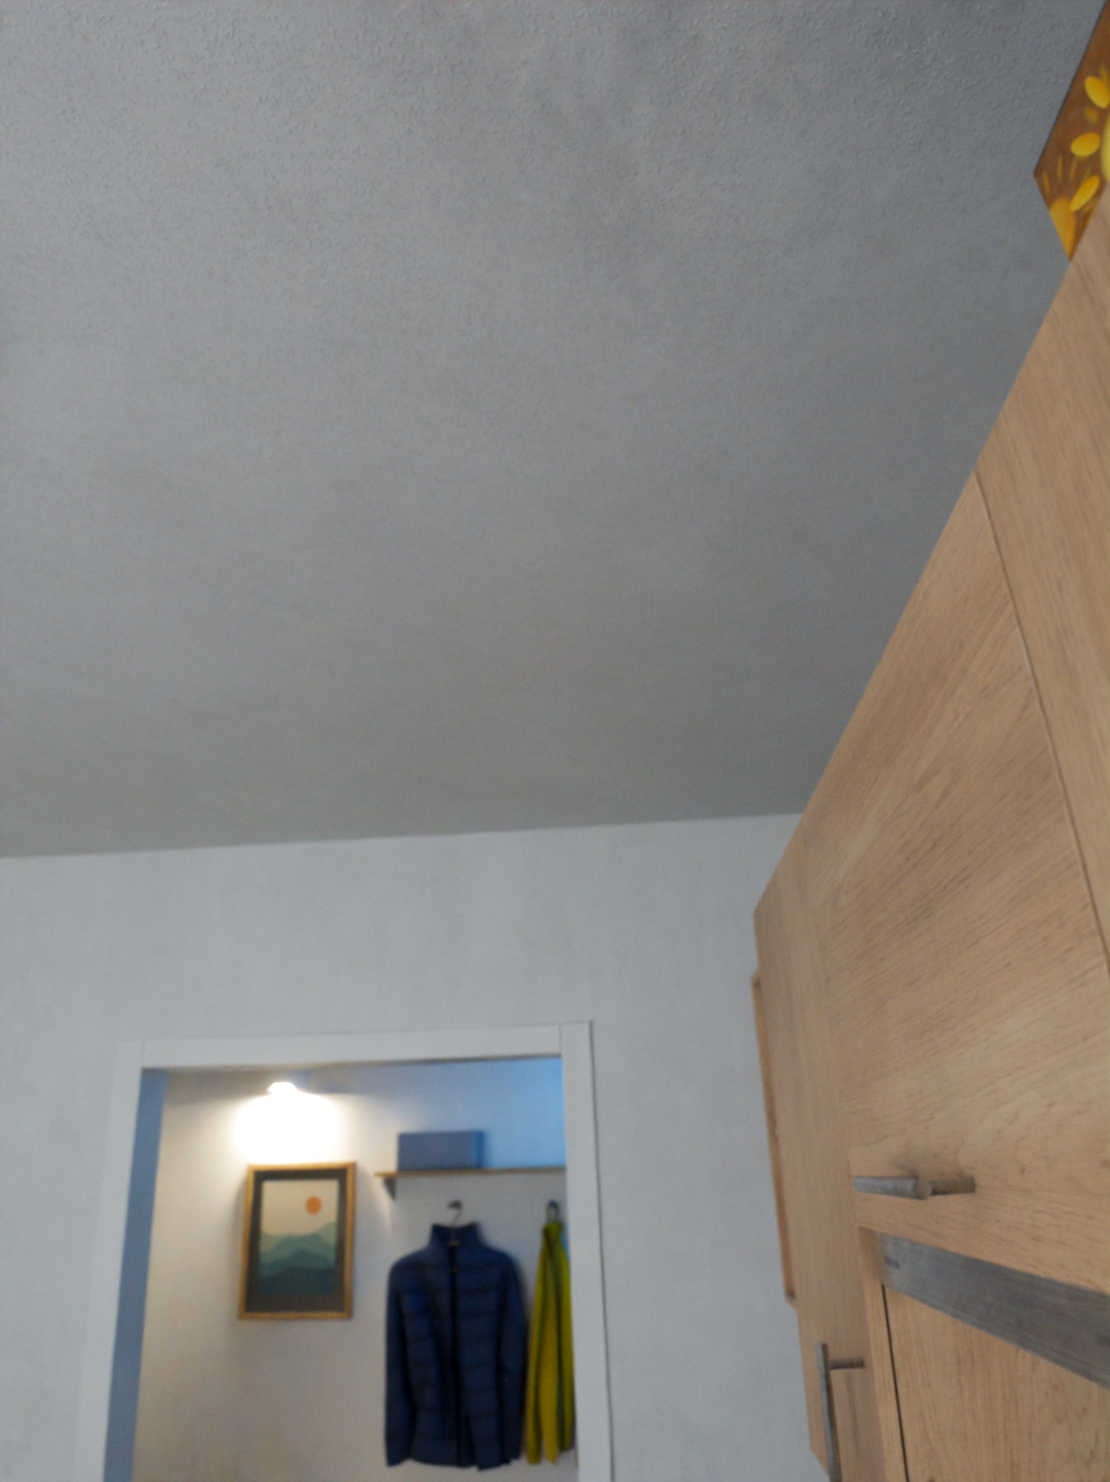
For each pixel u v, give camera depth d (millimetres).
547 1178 3505
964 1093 598
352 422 998
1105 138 448
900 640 679
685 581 1300
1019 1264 518
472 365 933
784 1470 1687
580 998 2067
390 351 912
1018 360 946
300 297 848
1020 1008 507
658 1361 1776
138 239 783
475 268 829
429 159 733
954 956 606
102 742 1698
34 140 696
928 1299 726
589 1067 1992
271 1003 2105
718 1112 1954
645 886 2159
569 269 834
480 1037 2032
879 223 799
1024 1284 542
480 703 1616
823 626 1424
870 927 803
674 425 1021
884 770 738
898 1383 845
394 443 1030
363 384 949
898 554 1258
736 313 885
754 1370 1758
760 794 2073
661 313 883
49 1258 1913
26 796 1923
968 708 559
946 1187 585
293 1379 3294
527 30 646
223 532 1159
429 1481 3141
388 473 1074
